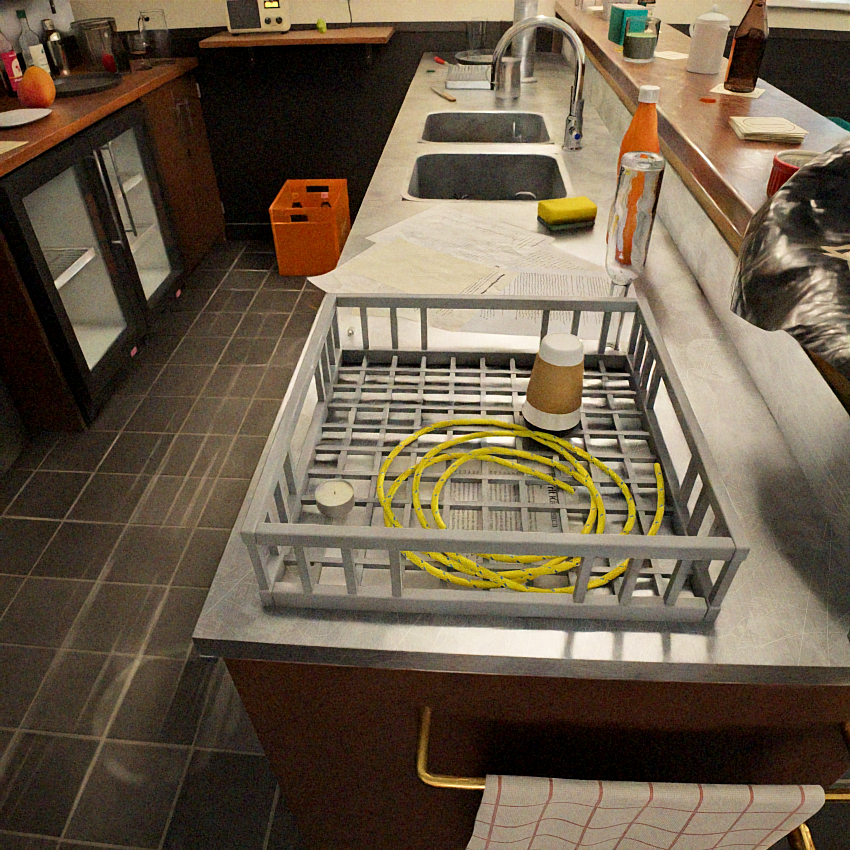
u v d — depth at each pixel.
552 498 0.656
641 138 0.978
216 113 2.990
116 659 1.500
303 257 2.980
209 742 1.344
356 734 0.633
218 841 1.193
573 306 0.780
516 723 0.595
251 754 1.326
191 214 2.891
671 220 1.159
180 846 1.185
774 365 0.751
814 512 0.633
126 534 1.805
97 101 2.166
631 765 0.641
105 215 2.134
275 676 0.568
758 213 0.718
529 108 1.922
